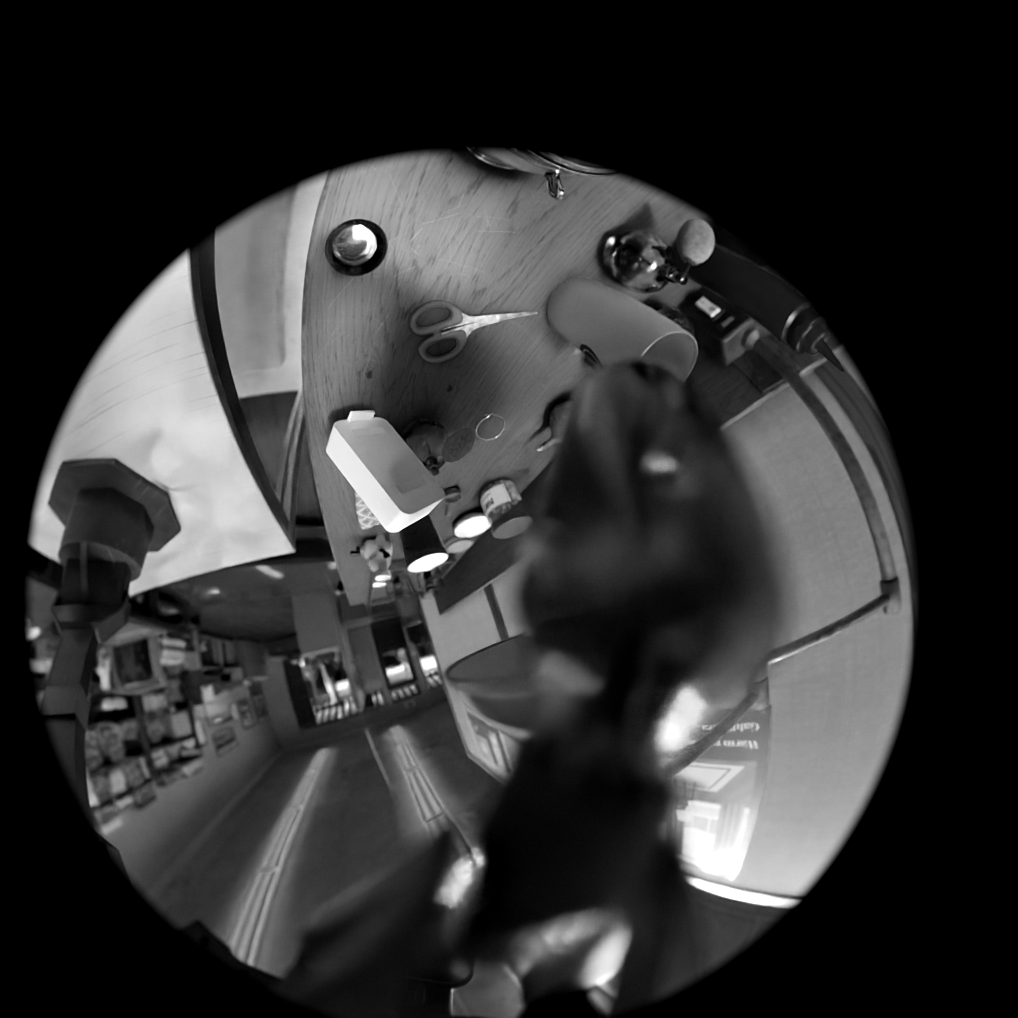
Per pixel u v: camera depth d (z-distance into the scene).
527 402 0.244
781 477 0.098
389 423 0.224
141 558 0.097
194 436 0.091
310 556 1.531
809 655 0.088
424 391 0.195
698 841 0.168
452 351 0.151
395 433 0.220
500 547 0.606
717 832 0.141
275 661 4.489
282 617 3.016
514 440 0.318
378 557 0.460
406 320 0.109
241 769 2.107
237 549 0.276
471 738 1.237
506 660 0.195
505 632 0.711
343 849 1.151
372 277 0.061
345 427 0.172
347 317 0.088
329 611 2.234
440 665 1.440
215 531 0.212
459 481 0.392
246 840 0.905
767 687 0.095
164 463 0.083
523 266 0.068
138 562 0.091
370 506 0.210
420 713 5.566
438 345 0.143
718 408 0.126
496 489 0.407
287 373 0.384
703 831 0.168
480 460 0.350
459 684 0.084
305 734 4.281
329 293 0.061
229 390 0.092
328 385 0.144
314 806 1.823
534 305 0.109
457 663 0.153
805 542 0.089
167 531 0.140
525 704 0.064
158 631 0.430
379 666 5.800
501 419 0.268
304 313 0.067
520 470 0.407
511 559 0.576
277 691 4.286
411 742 3.744
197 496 0.146
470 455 0.331
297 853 0.975
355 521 0.398
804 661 0.094
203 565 0.251
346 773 2.763
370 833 1.413
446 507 0.455
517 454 0.356
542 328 0.136
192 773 0.909
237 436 0.130
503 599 0.697
